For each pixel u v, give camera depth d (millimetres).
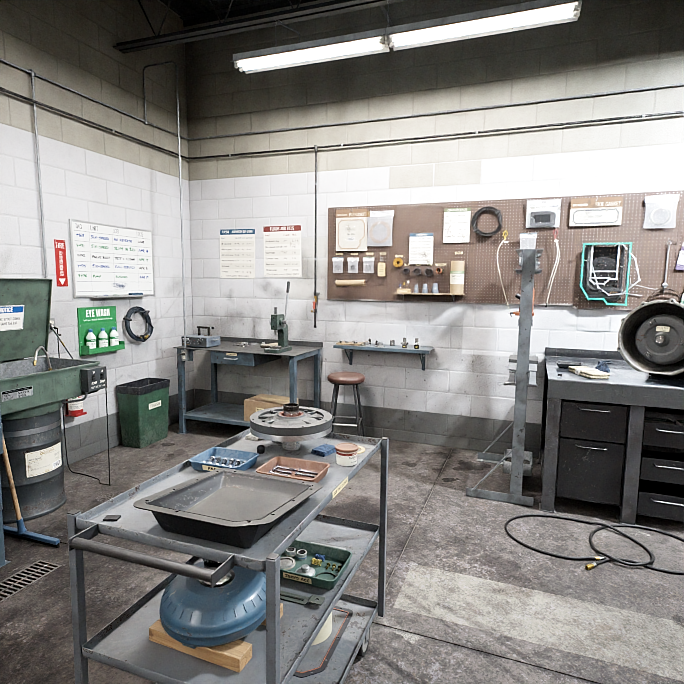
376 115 4514
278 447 1944
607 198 3904
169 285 5095
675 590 2508
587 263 3981
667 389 3001
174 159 5069
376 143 4545
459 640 2131
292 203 4901
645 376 3337
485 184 4256
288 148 4850
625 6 3776
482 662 2011
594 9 3844
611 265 3897
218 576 1081
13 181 3541
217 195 5188
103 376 3447
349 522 2071
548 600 2407
